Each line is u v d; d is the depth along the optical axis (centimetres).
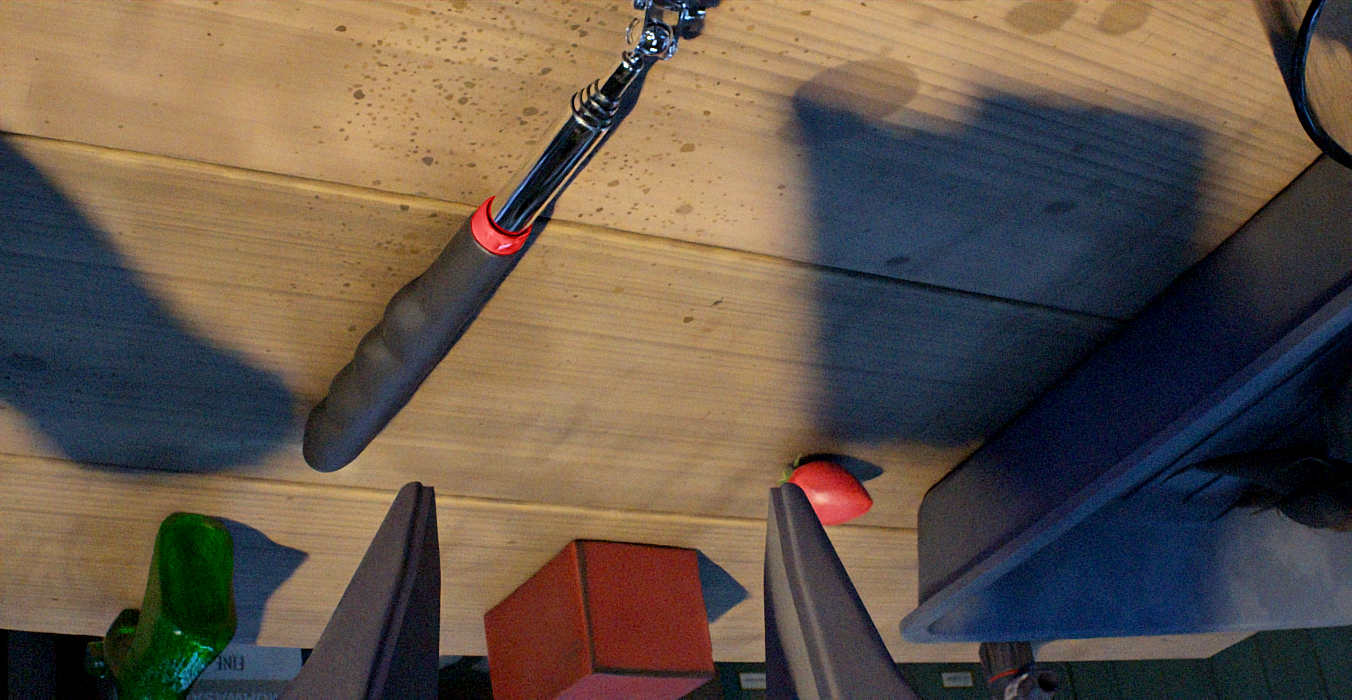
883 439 47.9
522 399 42.0
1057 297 41.2
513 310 37.7
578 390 42.0
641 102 31.1
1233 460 51.9
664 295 38.2
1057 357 44.6
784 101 31.8
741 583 57.7
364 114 30.1
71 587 49.3
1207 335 39.1
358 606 11.8
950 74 31.7
